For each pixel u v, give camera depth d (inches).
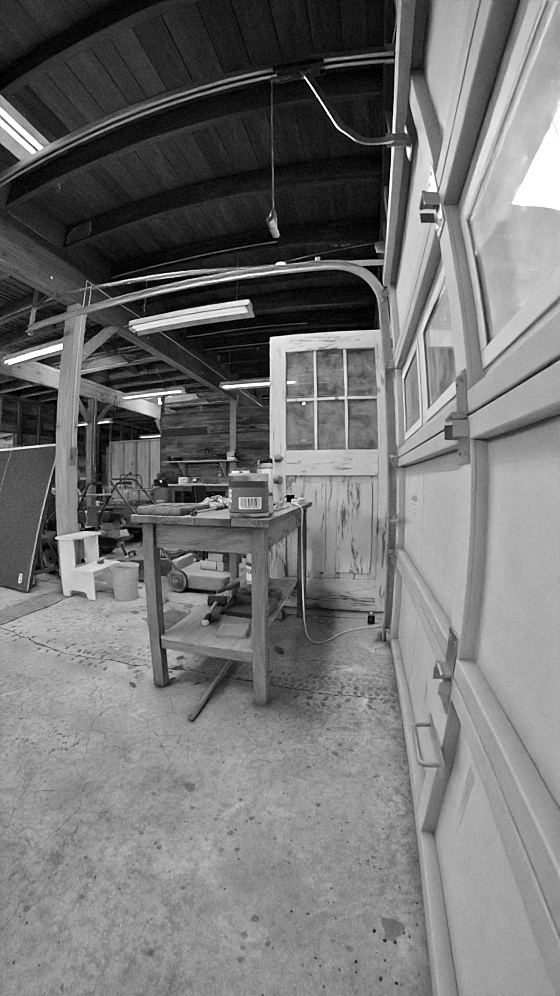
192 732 46.41
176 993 12.87
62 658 64.68
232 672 65.46
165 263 119.41
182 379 300.96
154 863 24.06
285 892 21.86
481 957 10.72
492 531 23.22
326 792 34.89
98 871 22.02
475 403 22.84
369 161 74.51
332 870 24.06
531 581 16.69
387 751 41.56
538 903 7.44
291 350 101.02
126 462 403.24
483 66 11.24
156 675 58.83
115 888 20.63
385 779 36.24
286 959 15.74
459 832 19.58
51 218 89.42
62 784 32.31
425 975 13.55
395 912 19.00
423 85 23.01
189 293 143.52
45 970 12.63
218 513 61.12
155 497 283.71
